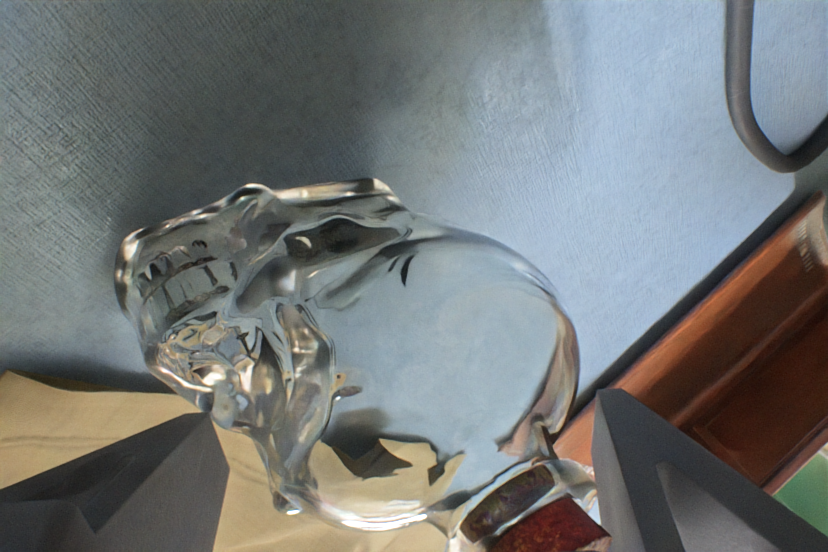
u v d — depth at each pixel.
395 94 0.151
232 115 0.135
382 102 0.151
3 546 0.075
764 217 0.278
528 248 0.212
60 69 0.115
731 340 0.335
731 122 0.223
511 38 0.158
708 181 0.239
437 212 0.182
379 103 0.151
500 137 0.176
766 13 0.197
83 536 0.081
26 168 0.122
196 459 0.118
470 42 0.153
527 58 0.164
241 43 0.127
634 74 0.186
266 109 0.138
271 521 0.208
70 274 0.140
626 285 0.257
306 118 0.144
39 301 0.140
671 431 0.112
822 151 0.252
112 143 0.127
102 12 0.113
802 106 0.239
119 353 0.159
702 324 0.299
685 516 0.110
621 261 0.244
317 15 0.131
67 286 0.141
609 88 0.184
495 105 0.168
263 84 0.135
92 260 0.140
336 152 0.153
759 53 0.207
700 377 0.346
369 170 0.161
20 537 0.076
